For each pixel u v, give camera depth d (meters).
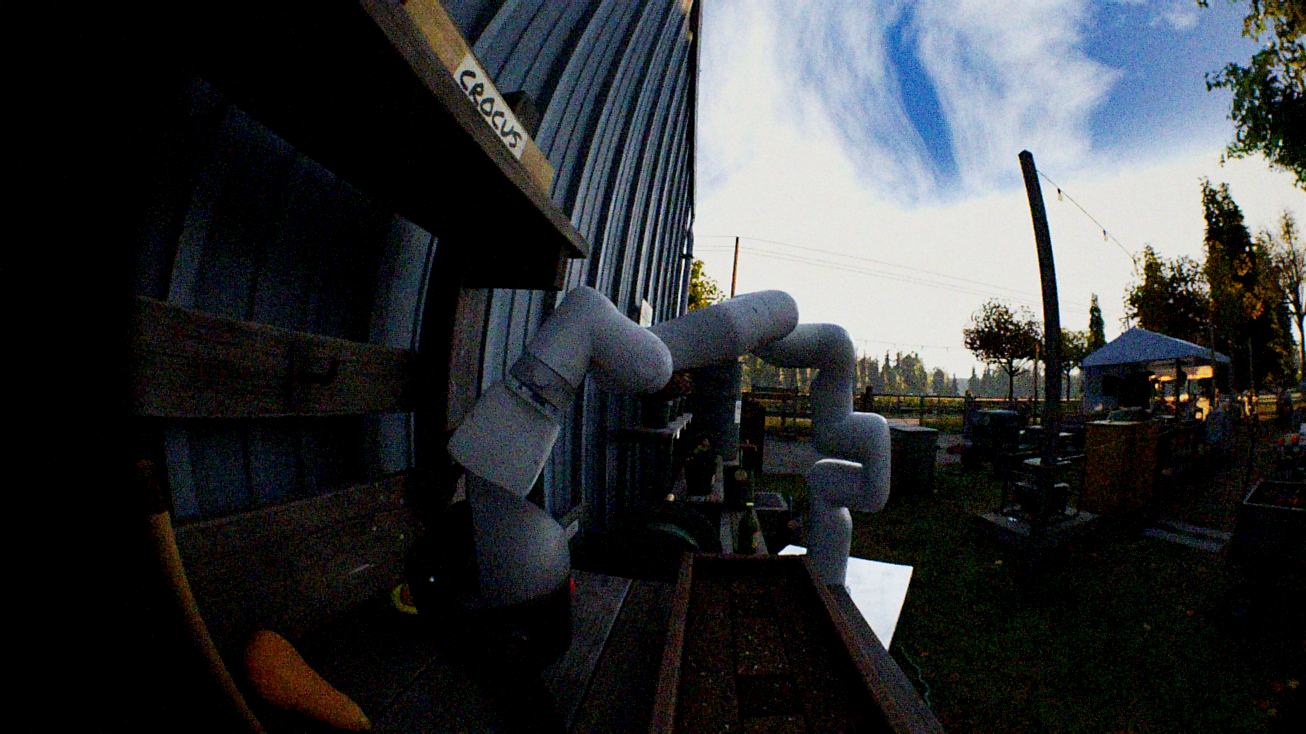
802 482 4.479
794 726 0.146
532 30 0.509
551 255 0.410
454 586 0.142
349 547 0.176
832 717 0.153
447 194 0.264
